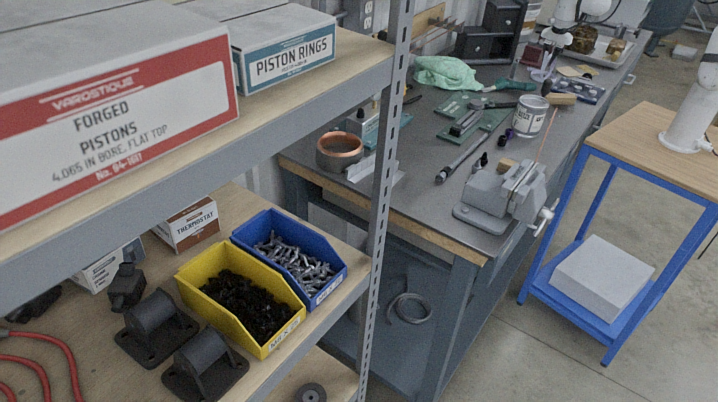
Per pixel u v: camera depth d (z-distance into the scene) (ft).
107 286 2.765
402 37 2.066
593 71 6.032
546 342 6.446
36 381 2.305
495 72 5.882
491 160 4.330
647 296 5.345
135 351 2.426
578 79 5.607
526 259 7.658
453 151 4.407
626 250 7.985
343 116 4.784
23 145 1.056
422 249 4.103
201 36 1.320
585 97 5.391
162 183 1.307
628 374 6.159
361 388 3.923
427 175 4.081
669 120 5.602
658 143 5.168
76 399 2.226
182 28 1.333
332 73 1.894
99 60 1.138
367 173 4.029
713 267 7.809
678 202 9.135
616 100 12.457
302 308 2.590
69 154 1.148
